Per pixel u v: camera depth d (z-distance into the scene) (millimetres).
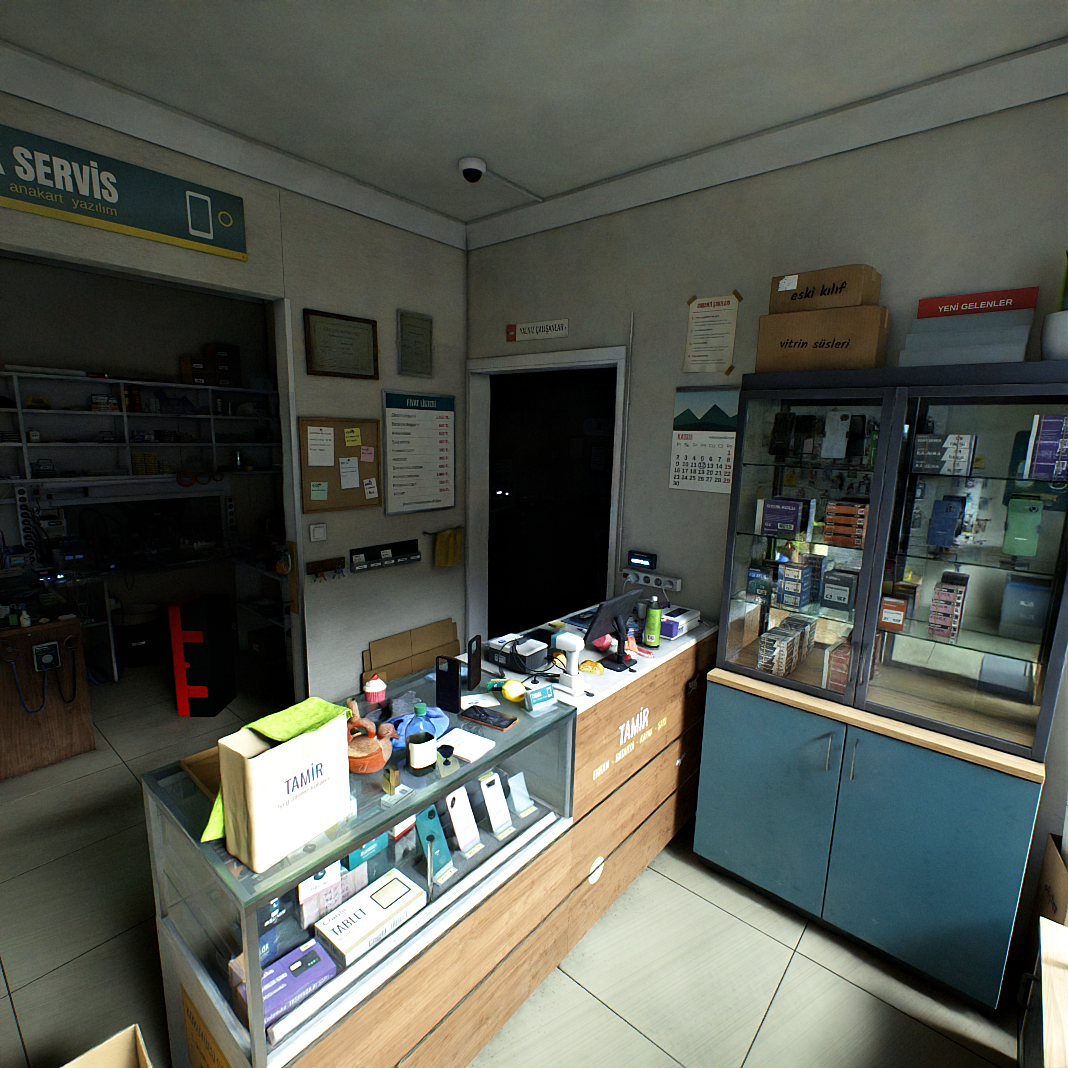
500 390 6861
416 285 2988
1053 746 1820
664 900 2184
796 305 1951
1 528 3727
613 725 1885
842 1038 1698
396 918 1341
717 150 2181
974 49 1609
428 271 3033
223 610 3531
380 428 2940
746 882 2254
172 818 1197
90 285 3904
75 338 3882
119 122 1968
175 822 1186
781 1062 1629
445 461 3284
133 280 4080
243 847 1053
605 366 2831
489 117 2024
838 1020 1750
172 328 4304
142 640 4108
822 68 1709
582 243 2718
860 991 1844
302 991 1170
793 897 2075
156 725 3344
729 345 2326
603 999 1796
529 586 6533
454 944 1417
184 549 4496
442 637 3438
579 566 7086
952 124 1795
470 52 1678
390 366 2935
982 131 1751
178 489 4471
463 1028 1491
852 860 1926
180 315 4332
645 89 1836
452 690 1633
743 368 2303
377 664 3095
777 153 2109
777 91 1828
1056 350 1568
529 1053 1635
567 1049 1648
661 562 2652
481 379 3376
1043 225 1689
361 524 2931
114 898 2128
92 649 4187
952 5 1449
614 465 2747
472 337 3265
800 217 2103
